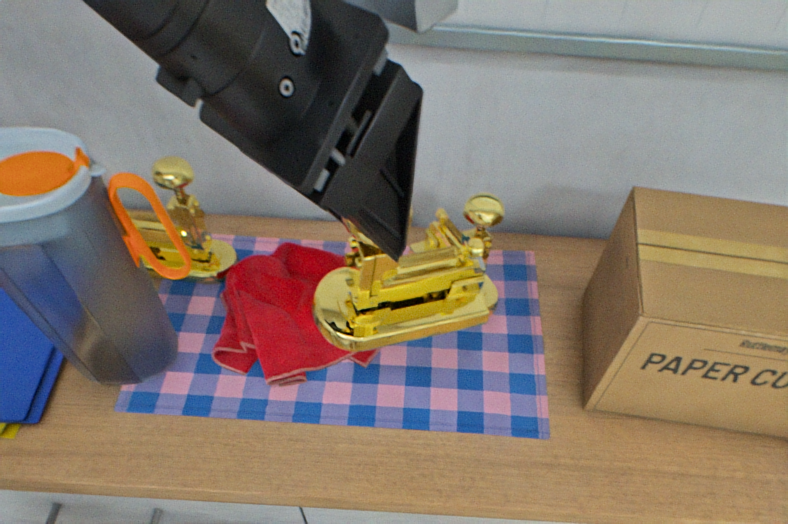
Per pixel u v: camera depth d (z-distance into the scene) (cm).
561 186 67.4
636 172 65.3
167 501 58.3
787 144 61.4
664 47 52.2
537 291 67.1
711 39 52.1
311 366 59.2
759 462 56.6
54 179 39.7
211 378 58.8
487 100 58.7
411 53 55.0
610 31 51.9
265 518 61.6
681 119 59.6
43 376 57.3
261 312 60.3
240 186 69.5
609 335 53.4
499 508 52.9
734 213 52.1
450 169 66.1
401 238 31.3
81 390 57.4
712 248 49.4
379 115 22.7
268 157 23.3
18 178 39.5
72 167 40.1
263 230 70.6
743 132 60.5
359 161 23.6
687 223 51.0
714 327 45.5
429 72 56.5
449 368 60.7
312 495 52.6
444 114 60.3
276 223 71.4
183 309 63.4
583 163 64.6
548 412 58.5
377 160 24.2
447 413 57.8
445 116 60.5
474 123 61.0
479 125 61.2
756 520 53.3
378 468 54.4
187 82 19.9
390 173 27.7
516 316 65.0
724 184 66.2
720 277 47.7
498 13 51.0
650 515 53.1
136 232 46.2
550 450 56.2
